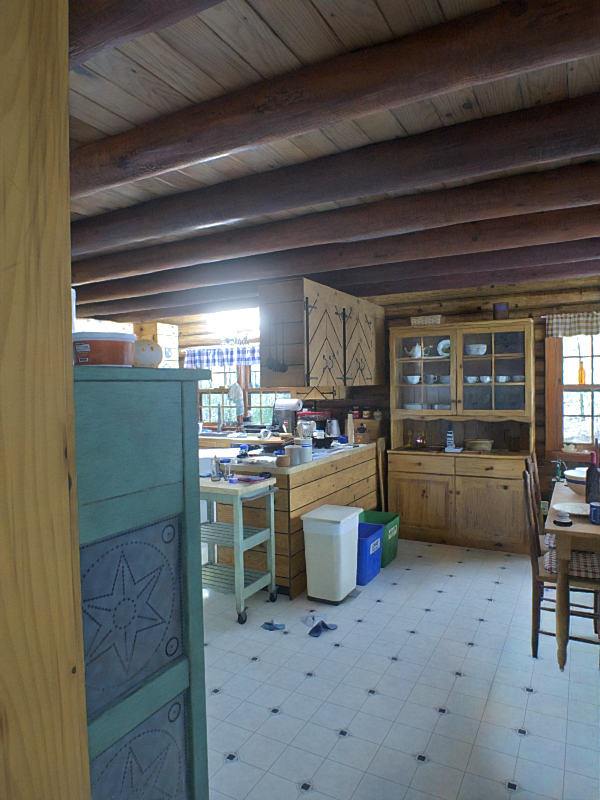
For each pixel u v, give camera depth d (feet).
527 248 11.109
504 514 14.374
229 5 4.118
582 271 12.426
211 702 7.792
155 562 3.012
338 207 9.020
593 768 6.218
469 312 16.187
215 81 5.199
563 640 8.267
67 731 1.913
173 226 8.352
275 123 5.126
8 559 1.723
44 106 1.837
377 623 10.341
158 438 3.001
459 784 6.051
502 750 6.608
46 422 1.854
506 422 15.571
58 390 1.897
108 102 5.516
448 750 6.643
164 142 5.694
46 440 1.853
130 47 4.611
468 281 13.712
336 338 13.826
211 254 10.404
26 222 1.782
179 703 3.185
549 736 6.842
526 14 3.912
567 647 9.181
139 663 2.894
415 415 15.854
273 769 6.372
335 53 4.766
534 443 15.005
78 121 5.891
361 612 10.863
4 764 1.695
